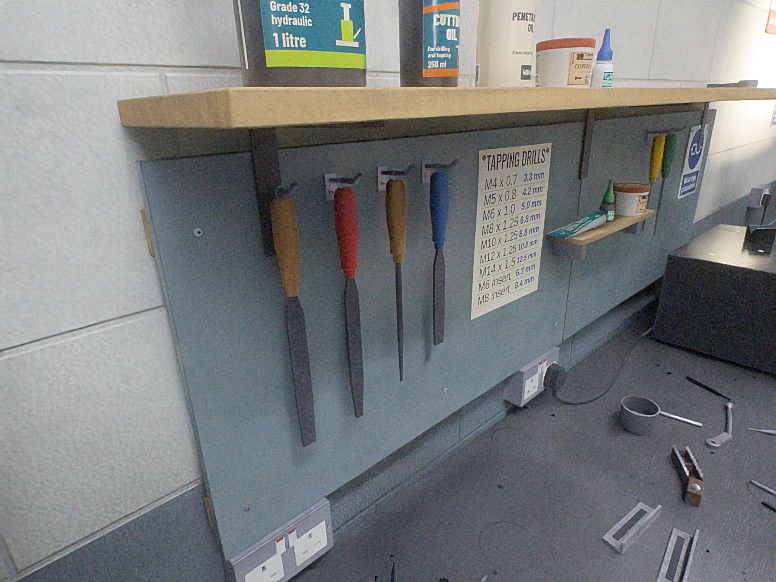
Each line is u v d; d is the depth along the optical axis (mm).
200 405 505
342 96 304
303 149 511
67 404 449
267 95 271
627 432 967
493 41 529
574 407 1051
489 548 725
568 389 1117
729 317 1157
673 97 674
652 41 1091
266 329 537
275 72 352
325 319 592
